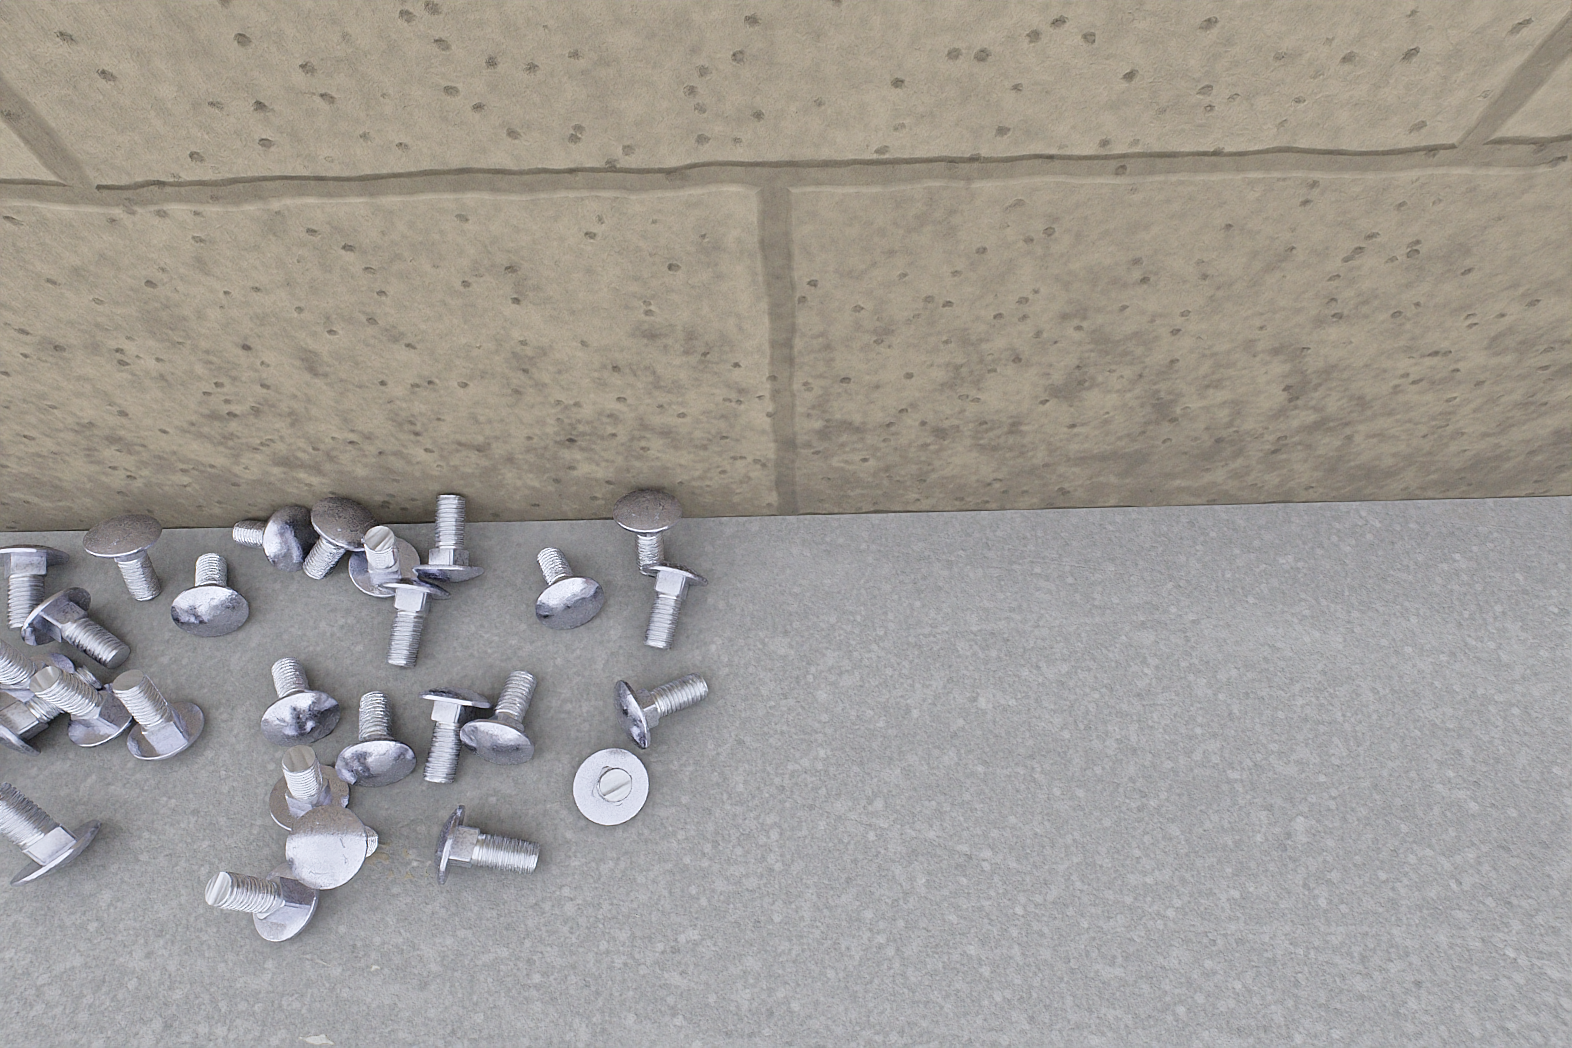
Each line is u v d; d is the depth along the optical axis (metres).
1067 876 0.375
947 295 0.326
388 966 0.364
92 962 0.367
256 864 0.383
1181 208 0.295
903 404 0.379
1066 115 0.265
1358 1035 0.347
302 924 0.362
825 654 0.421
